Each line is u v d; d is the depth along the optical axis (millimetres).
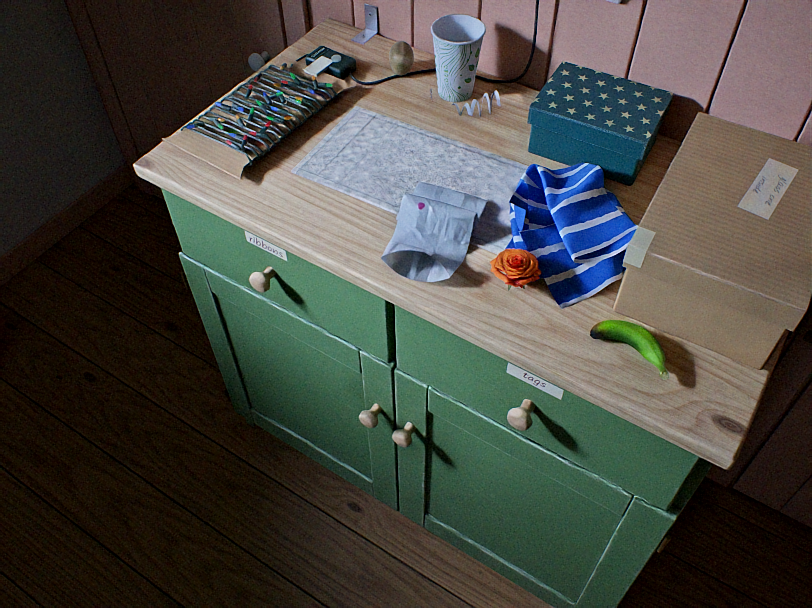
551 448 963
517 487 1105
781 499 1481
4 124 1752
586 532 1079
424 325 935
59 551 1483
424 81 1178
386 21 1246
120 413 1685
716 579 1440
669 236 797
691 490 889
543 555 1217
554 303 889
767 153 883
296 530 1508
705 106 1029
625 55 1044
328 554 1476
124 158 2119
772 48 926
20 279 1944
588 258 918
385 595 1424
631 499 940
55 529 1512
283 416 1460
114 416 1680
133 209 2109
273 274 1059
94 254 1999
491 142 1080
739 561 1458
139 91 1800
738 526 1503
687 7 951
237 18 1425
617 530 1012
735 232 800
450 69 1091
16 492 1564
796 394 1289
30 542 1494
